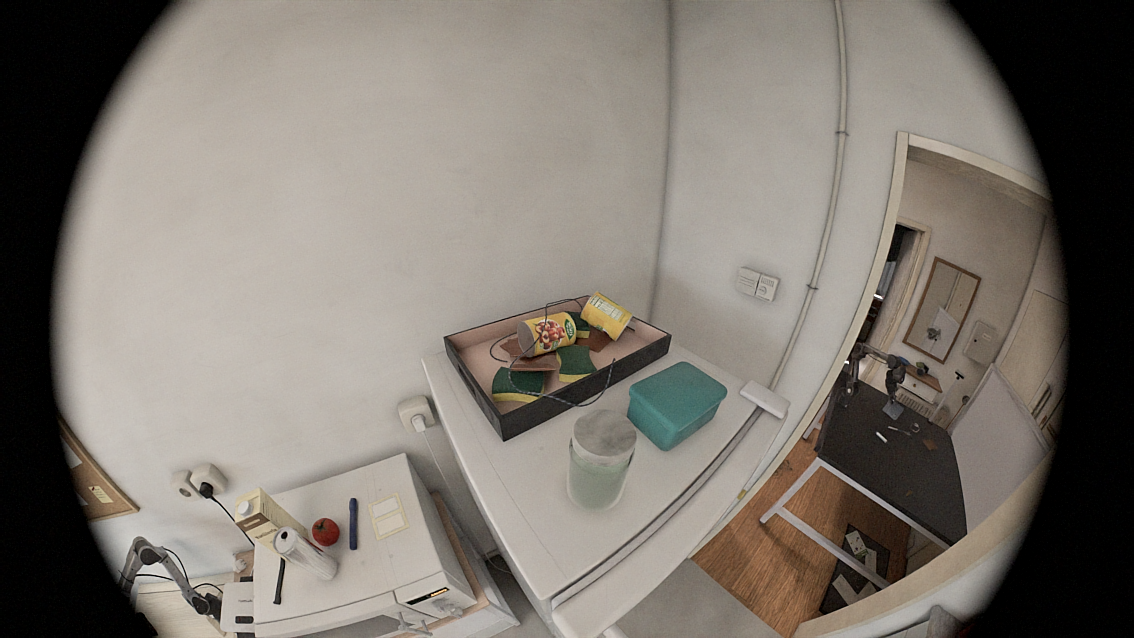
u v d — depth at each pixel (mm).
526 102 515
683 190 832
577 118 599
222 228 269
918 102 176
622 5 478
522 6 382
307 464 528
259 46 162
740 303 783
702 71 593
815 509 1298
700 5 466
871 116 292
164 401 236
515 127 532
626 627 920
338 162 368
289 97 253
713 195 749
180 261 223
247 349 370
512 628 922
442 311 625
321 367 492
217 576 325
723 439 387
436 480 823
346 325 500
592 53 525
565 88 543
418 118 416
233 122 205
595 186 722
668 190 880
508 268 682
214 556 333
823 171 454
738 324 806
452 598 426
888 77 206
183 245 220
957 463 551
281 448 471
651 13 528
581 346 575
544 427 425
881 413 1104
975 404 561
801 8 267
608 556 252
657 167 822
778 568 1029
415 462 745
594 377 468
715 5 434
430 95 405
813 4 236
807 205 523
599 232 800
